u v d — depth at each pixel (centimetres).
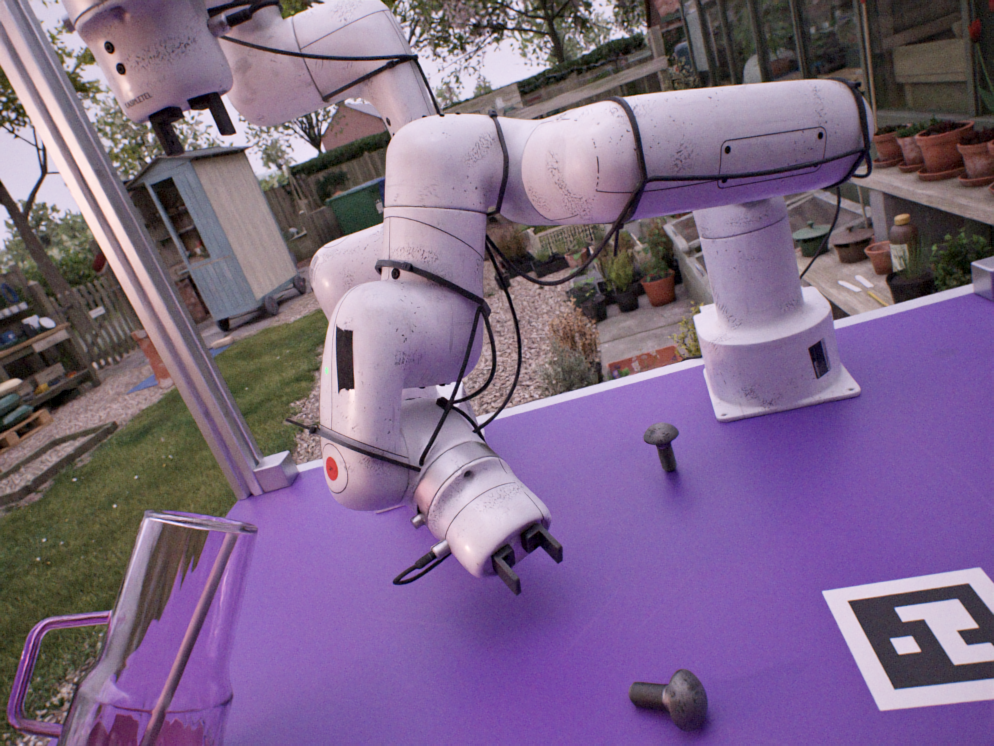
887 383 62.1
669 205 44.4
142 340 615.4
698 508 54.6
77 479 443.0
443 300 48.1
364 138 1655.5
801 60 316.4
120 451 467.9
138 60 39.3
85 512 377.6
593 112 42.8
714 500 54.9
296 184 1585.5
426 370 48.5
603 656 44.0
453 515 46.9
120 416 584.2
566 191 44.2
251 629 60.5
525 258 567.6
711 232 61.8
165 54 39.3
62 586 294.3
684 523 53.5
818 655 38.7
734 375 64.7
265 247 842.6
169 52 39.3
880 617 39.6
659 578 48.8
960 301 71.8
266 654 56.4
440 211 47.1
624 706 40.0
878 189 202.0
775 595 43.8
